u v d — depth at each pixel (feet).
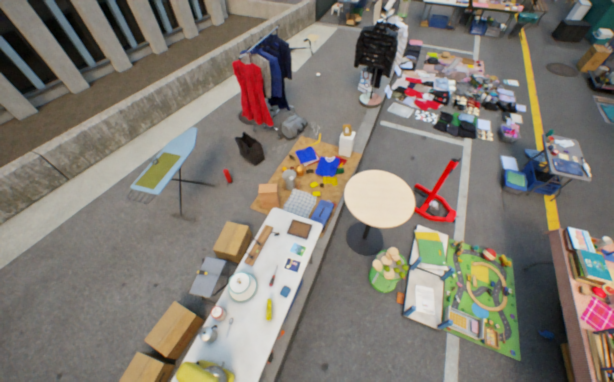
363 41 14.329
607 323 7.348
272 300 7.444
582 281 8.013
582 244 8.554
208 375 5.575
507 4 22.946
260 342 6.798
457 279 10.508
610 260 8.453
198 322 8.980
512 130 15.706
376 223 8.467
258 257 8.255
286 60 13.585
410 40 24.090
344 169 13.765
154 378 7.611
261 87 12.208
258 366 6.475
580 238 8.688
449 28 25.817
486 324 9.485
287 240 8.615
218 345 6.764
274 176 13.506
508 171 13.445
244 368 6.453
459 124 16.633
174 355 8.324
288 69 13.927
